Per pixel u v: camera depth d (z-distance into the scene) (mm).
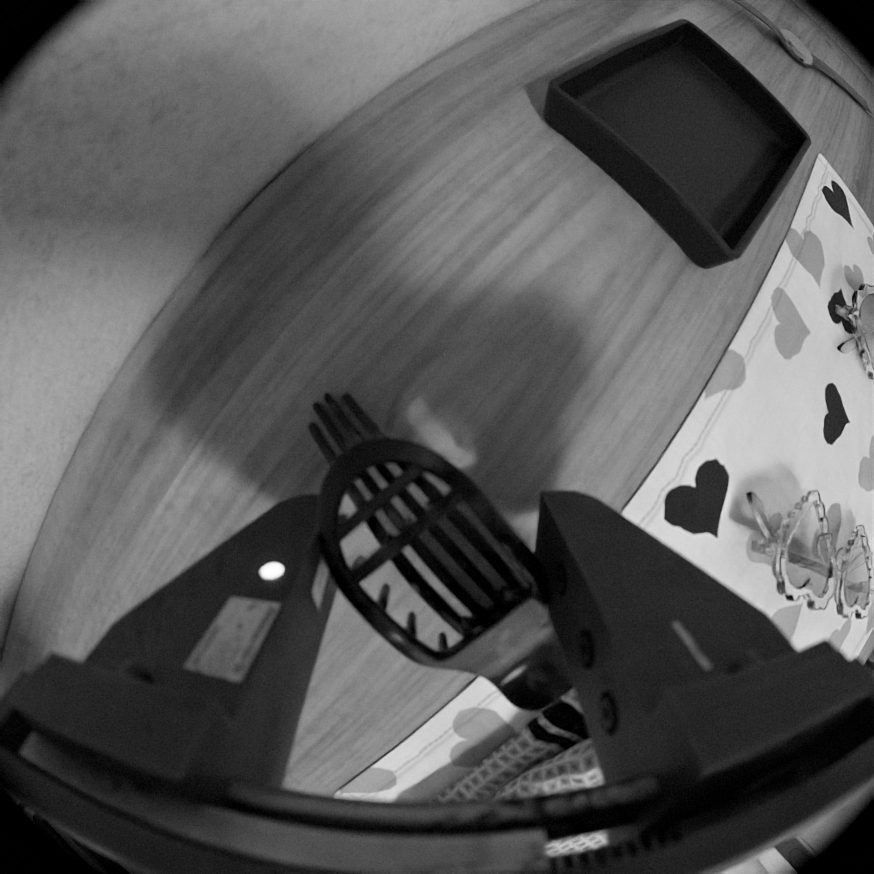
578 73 113
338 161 129
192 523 126
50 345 88
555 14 135
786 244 140
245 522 127
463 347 132
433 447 131
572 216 134
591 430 134
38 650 119
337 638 129
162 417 125
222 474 127
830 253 143
